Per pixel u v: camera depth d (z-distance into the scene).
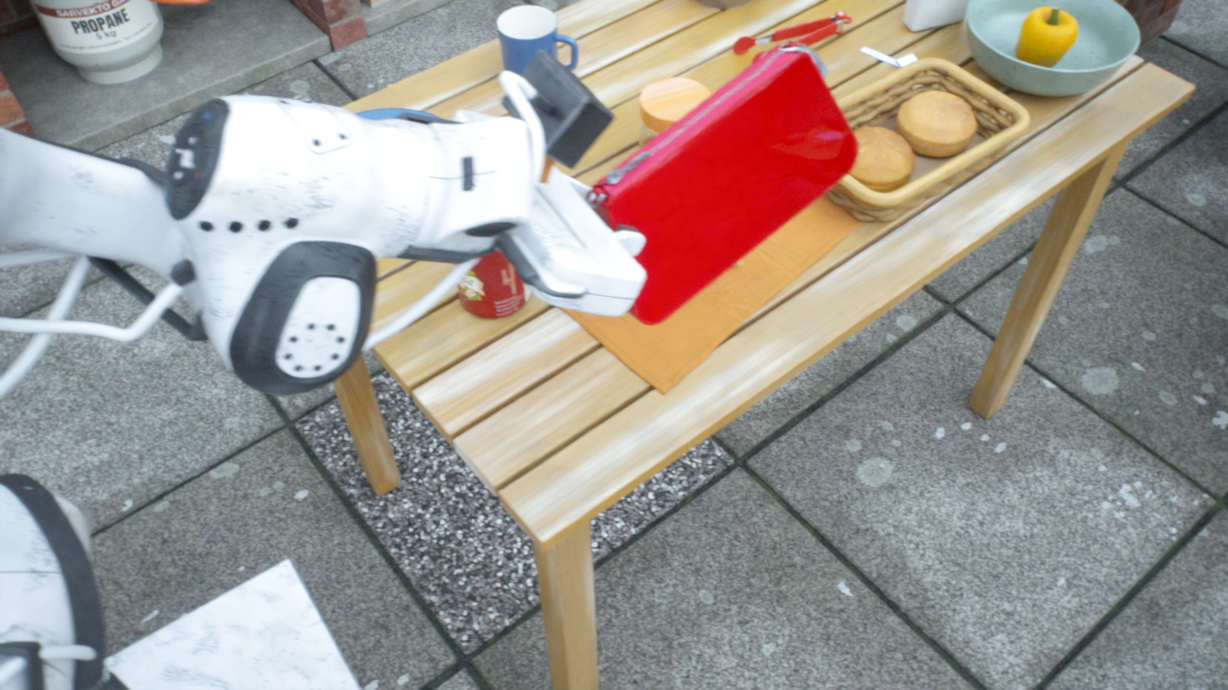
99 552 1.770
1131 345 2.046
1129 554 1.746
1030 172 1.267
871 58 1.426
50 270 2.213
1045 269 1.634
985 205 1.229
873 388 1.982
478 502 1.825
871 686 1.605
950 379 1.995
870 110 1.307
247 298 0.587
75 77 2.581
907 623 1.681
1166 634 1.654
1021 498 1.820
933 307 2.119
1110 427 1.917
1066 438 1.902
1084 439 1.900
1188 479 1.854
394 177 0.606
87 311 2.135
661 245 0.787
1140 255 2.209
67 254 0.651
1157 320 2.088
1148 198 2.331
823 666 1.627
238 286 0.586
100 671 0.618
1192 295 2.132
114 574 1.743
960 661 1.629
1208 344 2.046
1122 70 1.402
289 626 0.956
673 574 1.733
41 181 0.582
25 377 2.022
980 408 1.926
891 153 1.203
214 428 1.938
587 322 1.111
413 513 1.812
